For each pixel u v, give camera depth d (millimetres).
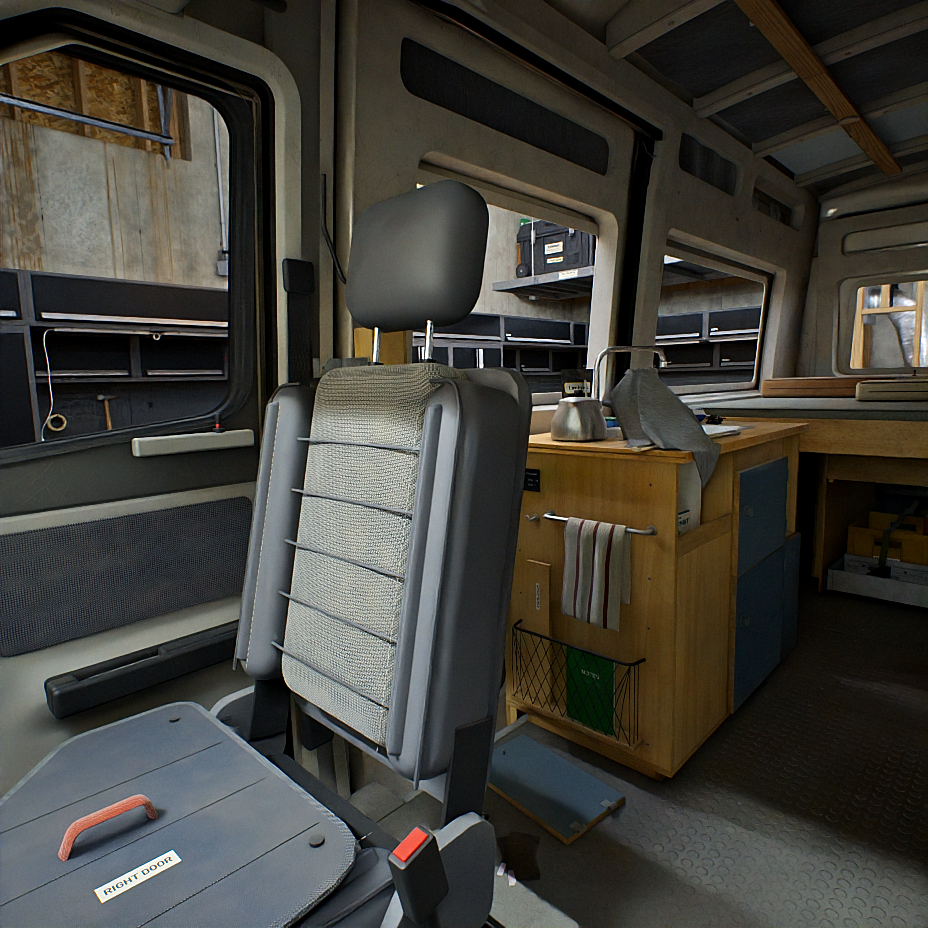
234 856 645
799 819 1326
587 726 1523
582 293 6899
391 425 807
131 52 962
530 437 1739
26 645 966
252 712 1021
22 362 3553
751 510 1608
